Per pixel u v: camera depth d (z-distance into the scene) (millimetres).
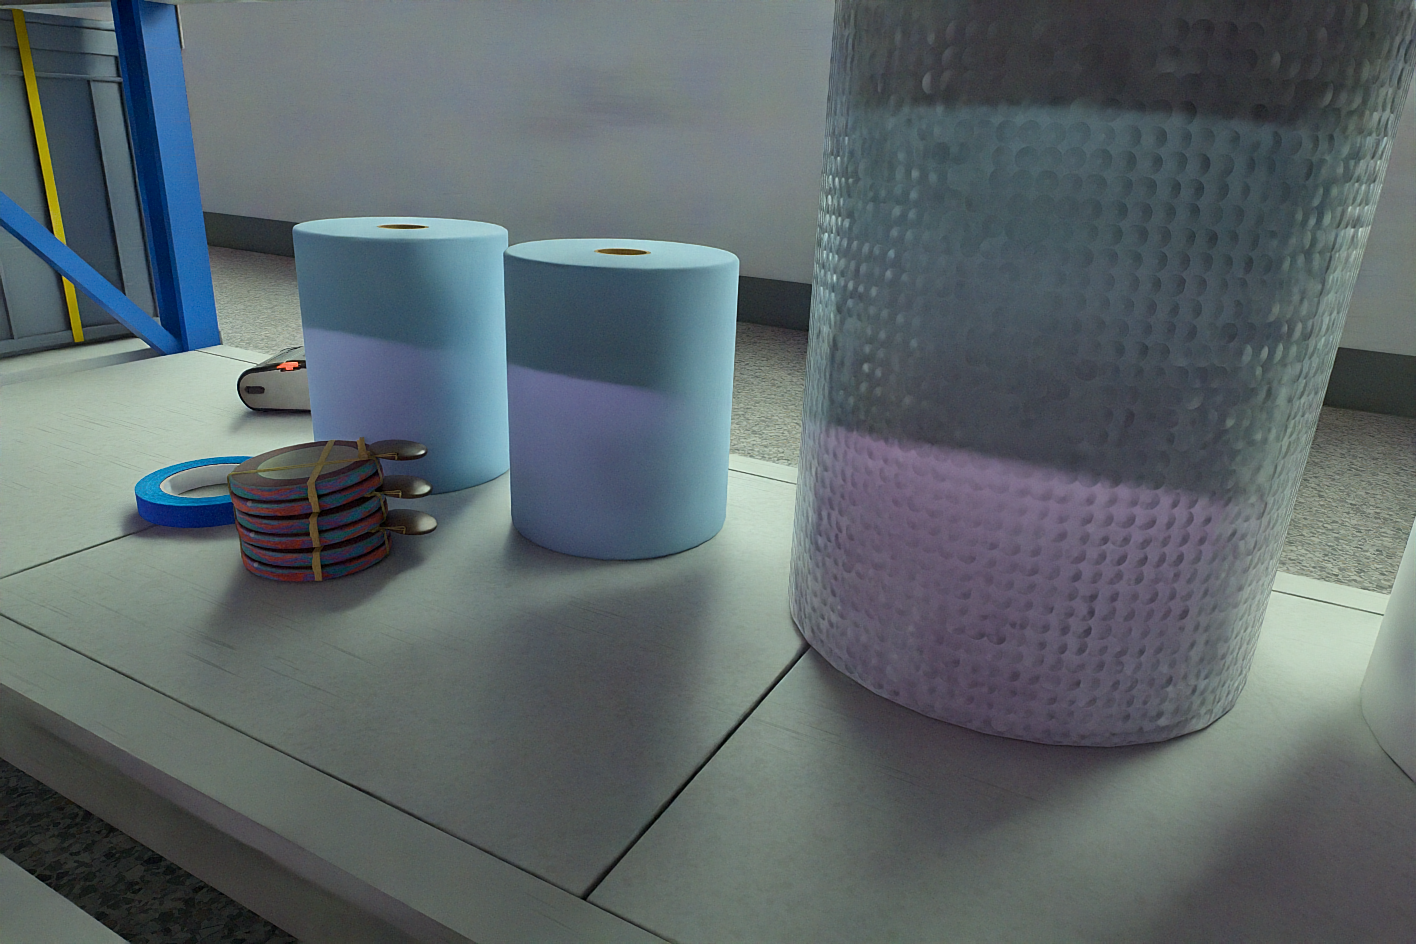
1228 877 430
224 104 3460
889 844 441
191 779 463
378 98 3099
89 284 1164
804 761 496
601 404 671
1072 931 396
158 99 1178
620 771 482
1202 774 500
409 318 766
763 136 2498
